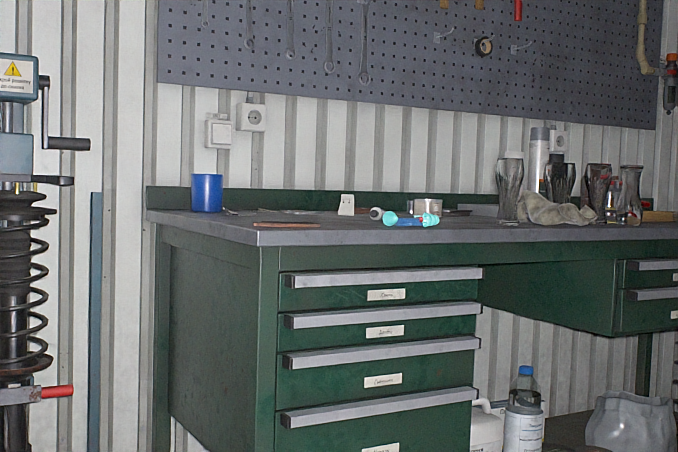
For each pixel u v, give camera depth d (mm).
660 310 1936
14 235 1439
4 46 1715
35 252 1434
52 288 1806
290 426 1366
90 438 1549
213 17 1934
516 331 2616
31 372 1471
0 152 1513
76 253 1829
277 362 1379
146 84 1902
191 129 1965
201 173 1977
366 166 2238
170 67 1886
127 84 1862
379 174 2277
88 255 1844
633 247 1867
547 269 2054
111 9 1845
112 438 1909
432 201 1974
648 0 2785
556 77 2572
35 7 1742
